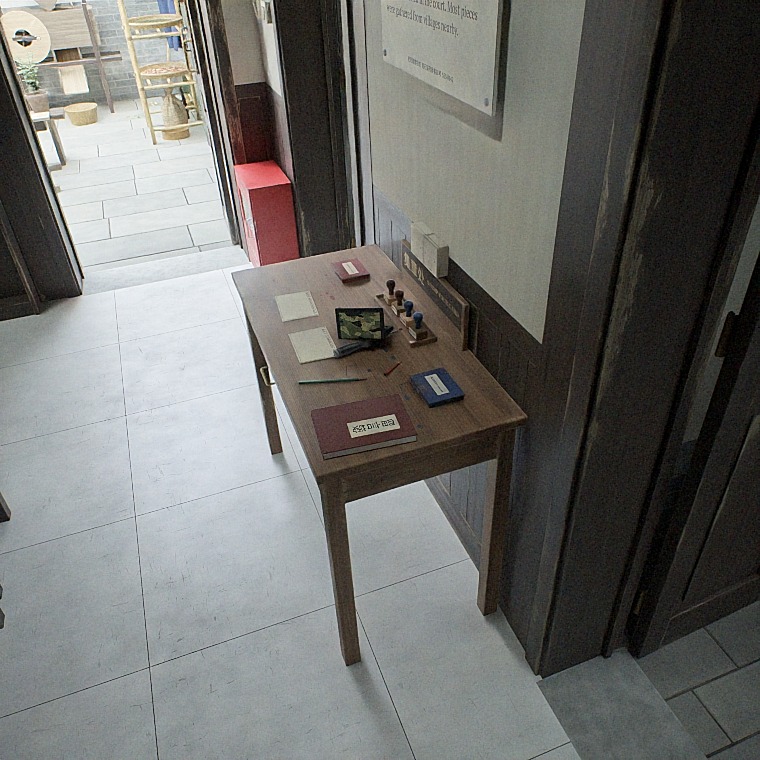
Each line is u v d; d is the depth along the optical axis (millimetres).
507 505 1686
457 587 2033
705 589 1754
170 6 6228
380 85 1875
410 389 1596
